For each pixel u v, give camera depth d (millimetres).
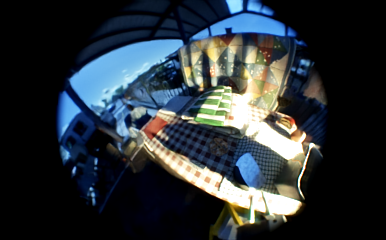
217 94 386
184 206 519
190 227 298
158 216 406
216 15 1921
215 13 1623
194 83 665
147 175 882
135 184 764
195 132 406
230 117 286
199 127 423
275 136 234
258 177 161
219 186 197
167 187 727
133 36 1687
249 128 316
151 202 559
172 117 557
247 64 293
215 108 311
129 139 1480
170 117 565
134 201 533
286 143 181
